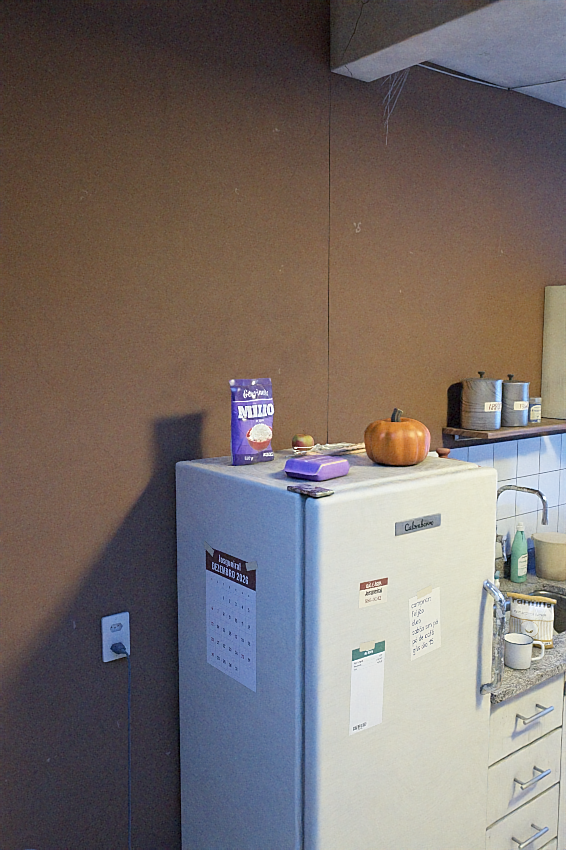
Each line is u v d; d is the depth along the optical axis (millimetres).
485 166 2714
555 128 2957
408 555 1697
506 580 2943
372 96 2347
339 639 1585
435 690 1800
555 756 2290
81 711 1918
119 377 1902
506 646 2164
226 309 2082
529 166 2875
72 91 1764
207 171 2007
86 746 1935
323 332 2308
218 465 1893
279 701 1663
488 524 1872
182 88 1940
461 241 2669
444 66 2532
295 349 2246
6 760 1808
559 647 2306
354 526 1583
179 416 2020
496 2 1780
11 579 1776
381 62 2164
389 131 2405
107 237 1849
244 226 2095
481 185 2710
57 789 1896
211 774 1916
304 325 2259
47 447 1802
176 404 2011
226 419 2115
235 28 2022
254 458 1899
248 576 1723
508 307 2871
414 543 1706
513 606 2334
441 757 1837
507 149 2783
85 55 1776
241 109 2056
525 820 2217
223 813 1883
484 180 2717
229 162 2047
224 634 1821
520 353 2944
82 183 1799
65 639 1874
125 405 1919
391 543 1659
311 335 2280
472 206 2689
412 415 2590
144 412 1954
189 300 2007
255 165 2100
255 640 1719
